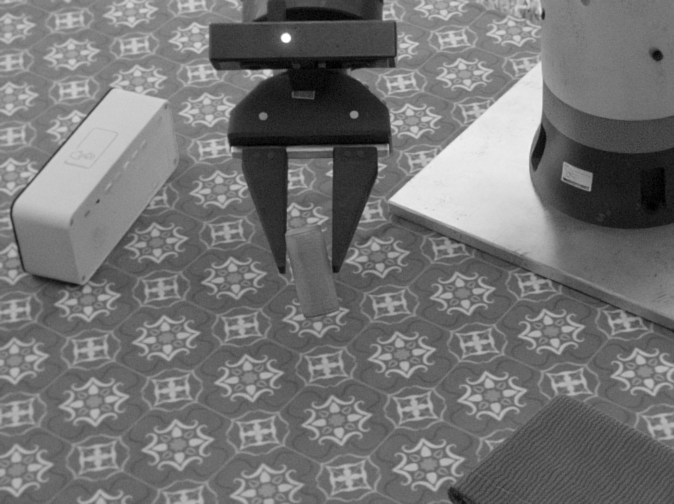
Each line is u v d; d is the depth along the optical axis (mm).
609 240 1431
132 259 1454
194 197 1509
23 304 1419
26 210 1395
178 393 1342
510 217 1455
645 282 1393
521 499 1237
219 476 1280
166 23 1699
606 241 1430
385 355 1364
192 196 1510
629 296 1382
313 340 1378
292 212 1490
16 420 1327
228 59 1251
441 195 1479
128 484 1278
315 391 1338
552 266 1411
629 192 1425
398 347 1370
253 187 1287
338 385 1342
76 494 1272
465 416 1315
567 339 1370
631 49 1344
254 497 1265
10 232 1484
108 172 1426
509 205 1466
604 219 1438
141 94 1500
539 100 1569
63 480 1282
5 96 1623
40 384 1354
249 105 1301
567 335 1373
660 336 1368
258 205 1283
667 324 1370
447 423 1310
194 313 1405
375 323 1390
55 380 1356
